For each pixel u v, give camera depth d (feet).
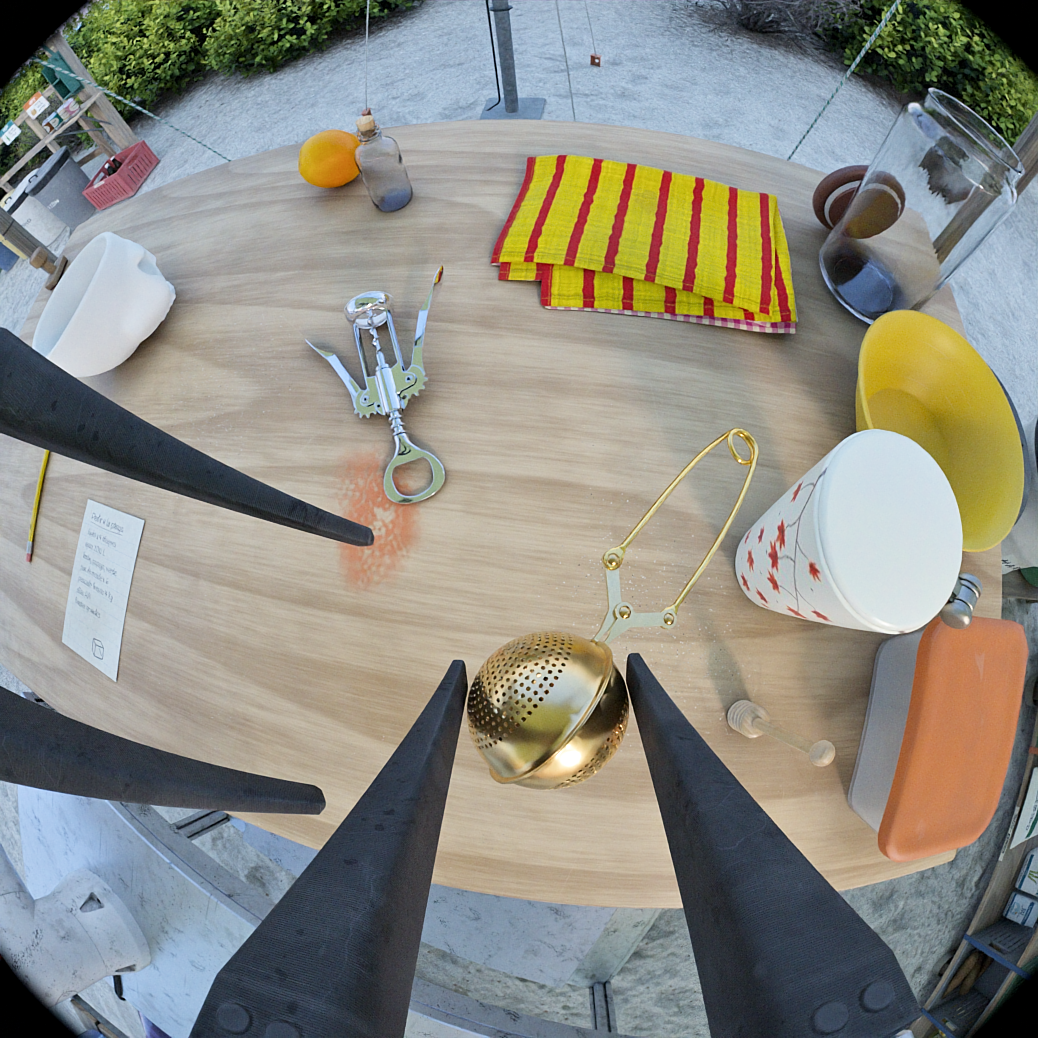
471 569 1.000
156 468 0.244
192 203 1.363
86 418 0.212
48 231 5.210
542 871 0.861
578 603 0.973
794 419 1.020
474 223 1.187
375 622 0.990
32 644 1.037
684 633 0.946
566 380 1.070
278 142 4.990
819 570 0.545
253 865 3.164
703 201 1.088
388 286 1.159
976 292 3.855
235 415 1.117
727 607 0.950
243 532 1.050
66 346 0.883
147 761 0.235
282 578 1.022
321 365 1.124
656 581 0.971
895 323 0.858
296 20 4.890
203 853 1.112
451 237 1.181
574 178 1.126
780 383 1.040
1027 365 3.619
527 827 0.885
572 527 1.004
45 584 1.075
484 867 0.870
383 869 0.180
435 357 1.103
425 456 1.033
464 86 4.926
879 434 0.544
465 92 4.880
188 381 1.158
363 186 1.263
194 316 1.210
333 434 1.082
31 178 3.887
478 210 1.198
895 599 0.497
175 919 0.909
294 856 2.445
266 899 1.075
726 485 1.000
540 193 1.137
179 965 0.860
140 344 1.217
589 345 1.084
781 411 1.026
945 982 1.885
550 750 0.339
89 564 1.070
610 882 0.846
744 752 0.886
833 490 0.534
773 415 1.025
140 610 1.031
